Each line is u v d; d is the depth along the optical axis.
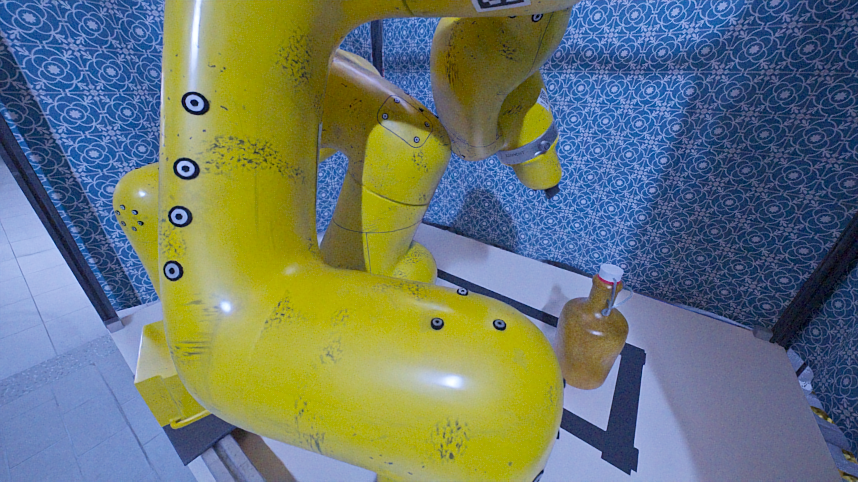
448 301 0.121
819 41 0.421
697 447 0.380
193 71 0.108
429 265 0.302
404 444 0.100
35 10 0.395
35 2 0.393
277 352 0.111
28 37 0.398
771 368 0.494
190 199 0.113
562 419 0.407
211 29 0.109
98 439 1.197
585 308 0.414
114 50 0.462
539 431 0.102
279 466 0.348
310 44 0.136
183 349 0.117
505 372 0.101
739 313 0.585
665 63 0.525
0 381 1.407
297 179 0.146
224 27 0.110
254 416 0.113
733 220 0.544
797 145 0.470
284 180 0.138
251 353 0.112
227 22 0.111
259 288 0.124
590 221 0.696
